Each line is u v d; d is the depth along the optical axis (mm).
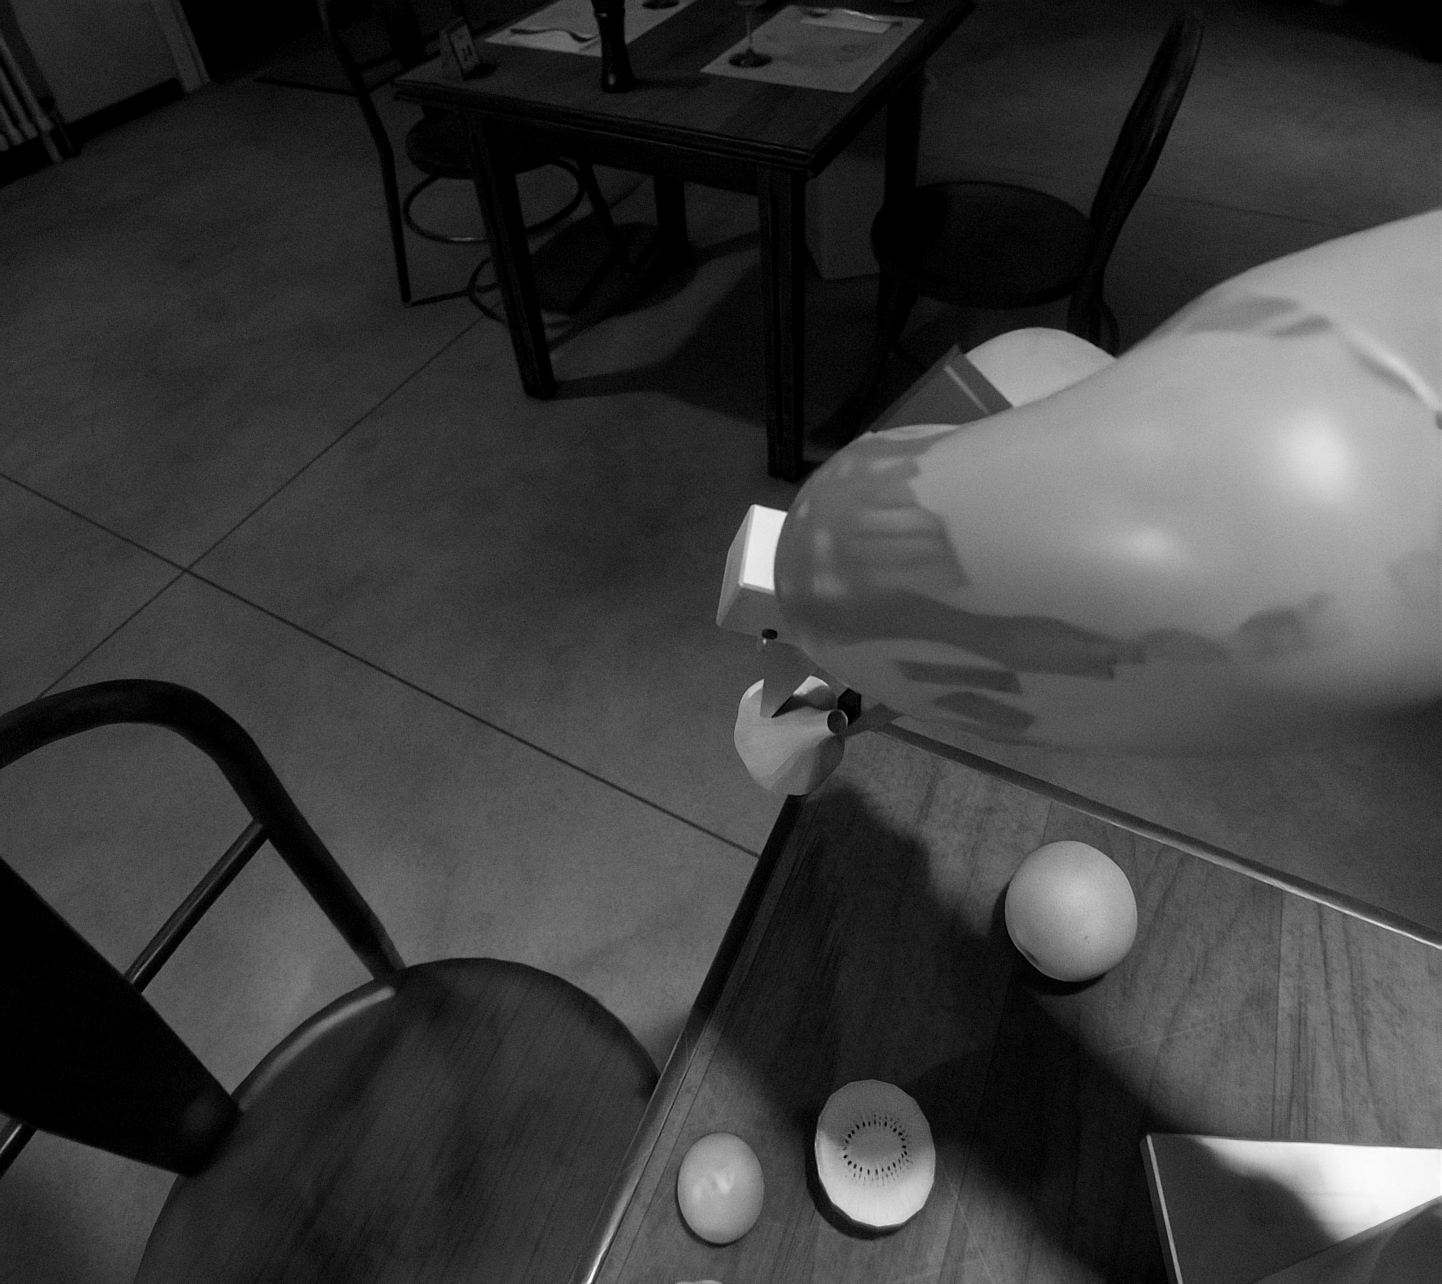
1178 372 168
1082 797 576
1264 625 146
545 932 1220
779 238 1502
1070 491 170
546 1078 716
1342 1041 467
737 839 1304
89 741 1473
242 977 1192
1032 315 2240
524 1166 675
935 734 1412
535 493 1861
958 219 1720
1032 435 183
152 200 2990
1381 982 486
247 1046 1130
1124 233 2511
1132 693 168
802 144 1325
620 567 1702
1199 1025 477
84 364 2293
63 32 3273
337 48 1983
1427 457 146
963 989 497
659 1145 451
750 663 1529
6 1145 567
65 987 585
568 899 1252
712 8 1828
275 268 2606
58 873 1308
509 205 1798
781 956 515
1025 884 490
